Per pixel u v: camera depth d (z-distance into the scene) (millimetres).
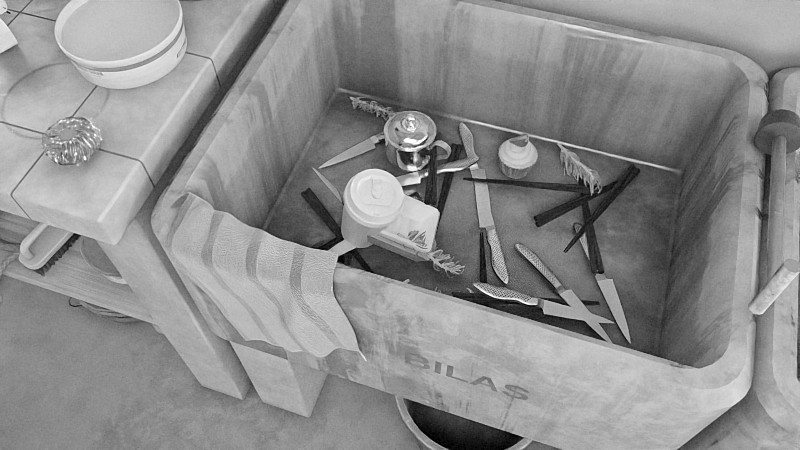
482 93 1196
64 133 861
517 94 1171
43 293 1699
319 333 887
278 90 1049
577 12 1076
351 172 1201
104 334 1636
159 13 966
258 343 1038
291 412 1526
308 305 819
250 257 805
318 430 1503
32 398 1552
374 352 907
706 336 794
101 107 926
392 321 804
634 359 740
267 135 1054
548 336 756
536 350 755
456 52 1139
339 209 1158
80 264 1366
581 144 1219
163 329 1286
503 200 1164
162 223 849
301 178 1195
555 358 751
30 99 936
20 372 1586
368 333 859
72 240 1385
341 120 1268
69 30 949
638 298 1058
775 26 987
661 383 728
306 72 1140
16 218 1430
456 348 807
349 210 996
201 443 1491
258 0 1066
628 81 1070
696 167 1091
